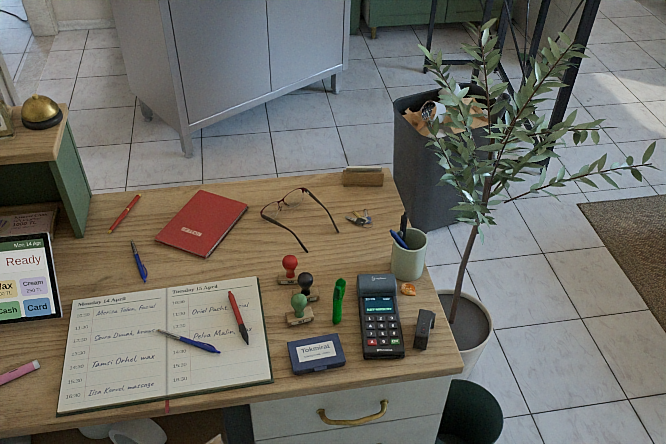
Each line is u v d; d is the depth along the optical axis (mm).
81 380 1114
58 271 1321
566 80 2483
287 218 1458
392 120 3120
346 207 1491
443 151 1510
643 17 4073
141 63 2715
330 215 1423
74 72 3402
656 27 3967
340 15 2954
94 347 1167
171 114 2704
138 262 1333
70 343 1173
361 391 1192
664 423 1917
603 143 3011
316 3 2816
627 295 2298
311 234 1420
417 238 1317
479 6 3692
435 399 1261
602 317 2219
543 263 2409
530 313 2225
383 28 3876
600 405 1958
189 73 2568
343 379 1140
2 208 1430
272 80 2892
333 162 2855
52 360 1157
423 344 1175
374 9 3584
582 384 2013
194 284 1287
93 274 1317
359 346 1195
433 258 2417
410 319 1246
